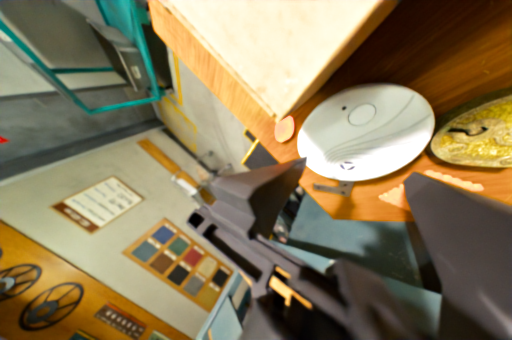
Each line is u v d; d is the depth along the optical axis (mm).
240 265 51
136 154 1984
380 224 429
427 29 77
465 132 93
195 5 50
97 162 1717
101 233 1512
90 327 1251
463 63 78
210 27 52
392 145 99
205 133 1675
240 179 54
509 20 64
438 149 99
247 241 54
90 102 1408
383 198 162
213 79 191
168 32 179
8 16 734
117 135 1847
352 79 109
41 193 1391
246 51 51
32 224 1295
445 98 90
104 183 1671
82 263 1368
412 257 320
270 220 73
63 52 959
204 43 63
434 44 79
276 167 70
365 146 109
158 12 167
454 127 87
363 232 450
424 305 182
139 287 1516
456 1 68
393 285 217
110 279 1426
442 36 76
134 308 1432
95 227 1498
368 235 431
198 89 1181
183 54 190
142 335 1395
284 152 211
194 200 1562
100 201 1594
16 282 1142
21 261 1188
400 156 101
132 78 1082
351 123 104
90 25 871
